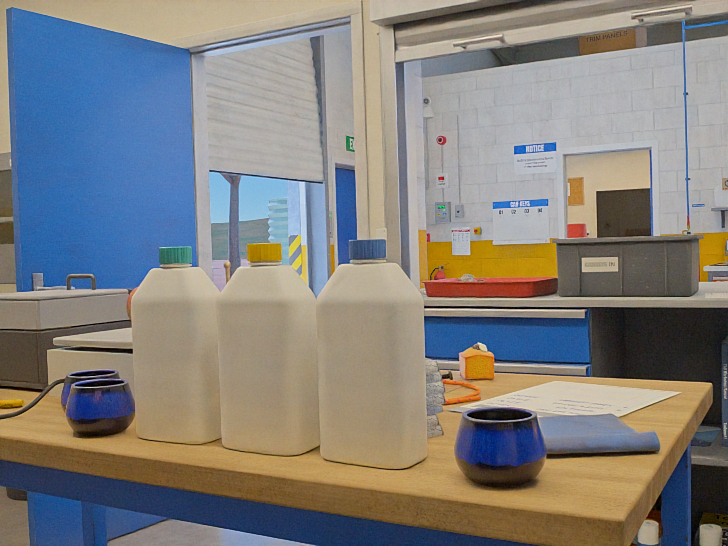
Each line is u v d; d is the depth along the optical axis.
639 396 1.156
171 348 0.955
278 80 7.157
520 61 13.161
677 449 0.916
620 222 12.425
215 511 0.905
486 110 8.473
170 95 3.440
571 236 2.605
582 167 12.749
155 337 0.965
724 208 7.166
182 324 0.947
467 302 2.398
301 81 7.502
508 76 8.338
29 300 1.363
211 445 0.947
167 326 0.956
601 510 0.671
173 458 0.890
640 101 7.706
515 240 8.372
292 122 7.275
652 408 1.078
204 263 3.675
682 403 1.104
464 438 0.753
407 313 0.815
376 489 0.761
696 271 2.317
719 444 2.286
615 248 2.259
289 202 7.880
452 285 2.485
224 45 3.495
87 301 1.438
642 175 12.305
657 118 7.637
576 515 0.668
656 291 2.216
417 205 3.118
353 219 8.934
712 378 2.542
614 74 7.813
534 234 8.269
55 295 1.377
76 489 1.016
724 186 7.185
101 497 0.994
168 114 3.431
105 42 3.165
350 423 0.838
